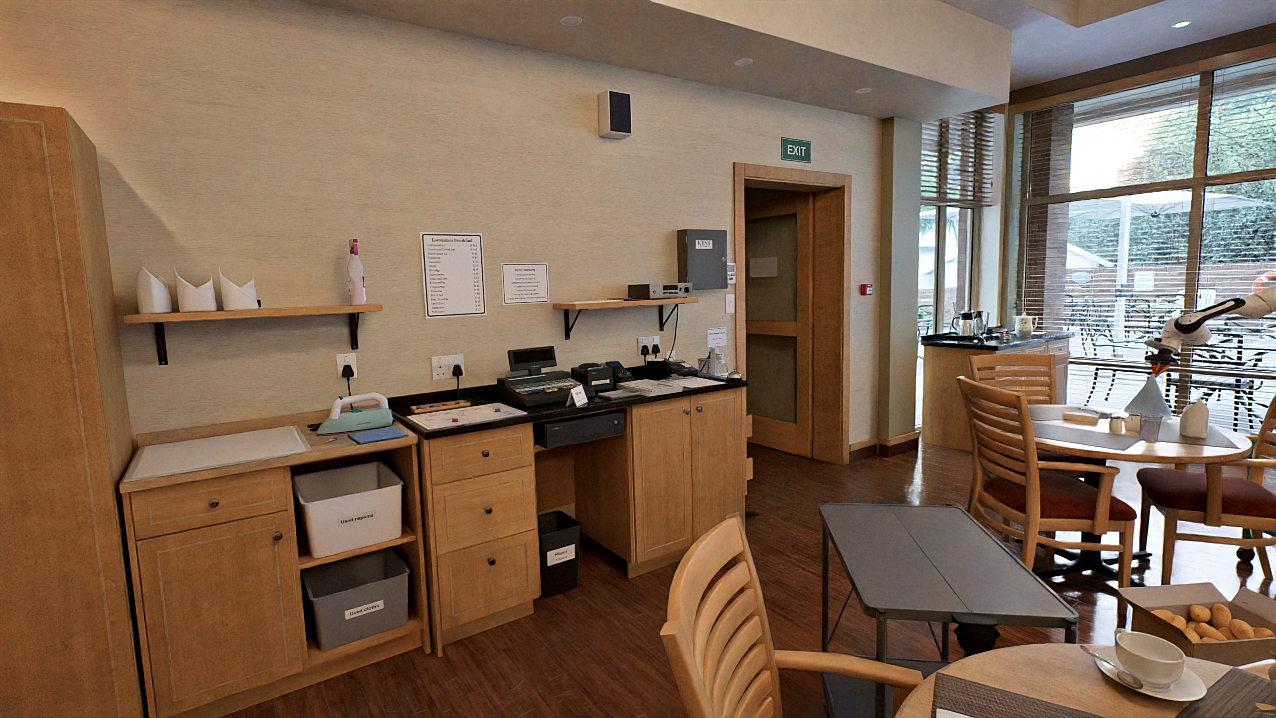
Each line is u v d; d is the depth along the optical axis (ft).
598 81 10.702
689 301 11.161
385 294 8.985
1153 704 3.363
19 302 5.523
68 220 5.664
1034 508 8.318
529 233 10.187
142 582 6.250
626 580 9.774
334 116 8.439
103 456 5.929
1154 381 9.684
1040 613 4.236
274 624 6.953
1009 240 18.977
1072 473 10.421
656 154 11.509
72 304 5.722
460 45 9.325
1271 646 7.211
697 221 12.186
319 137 8.356
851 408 15.441
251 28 7.836
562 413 8.541
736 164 12.584
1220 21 13.804
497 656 7.878
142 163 7.332
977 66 13.207
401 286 9.103
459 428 7.726
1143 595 8.045
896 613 4.331
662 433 9.688
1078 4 13.846
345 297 8.686
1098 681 3.562
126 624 6.127
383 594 7.755
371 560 8.879
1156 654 3.595
